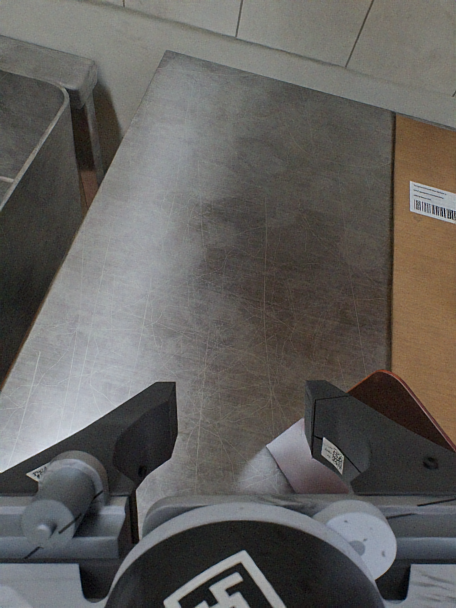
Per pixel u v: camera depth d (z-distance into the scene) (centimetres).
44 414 31.0
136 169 44.2
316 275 41.2
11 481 11.2
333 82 57.2
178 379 33.9
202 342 35.8
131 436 14.3
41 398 31.5
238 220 43.0
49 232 58.8
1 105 58.9
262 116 51.8
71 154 59.0
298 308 39.0
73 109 61.1
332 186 47.7
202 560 6.6
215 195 44.2
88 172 71.7
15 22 58.4
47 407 31.2
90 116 63.0
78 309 35.4
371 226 45.6
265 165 47.6
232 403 33.6
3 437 29.8
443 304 41.3
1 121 61.2
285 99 54.2
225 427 32.6
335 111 54.7
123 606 6.6
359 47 52.3
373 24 49.8
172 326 36.1
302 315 38.7
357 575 7.2
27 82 55.2
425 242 45.1
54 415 31.0
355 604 6.4
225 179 45.6
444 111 57.8
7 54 56.0
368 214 46.4
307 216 44.8
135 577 7.0
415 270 42.9
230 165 46.7
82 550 9.5
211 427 32.4
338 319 39.1
